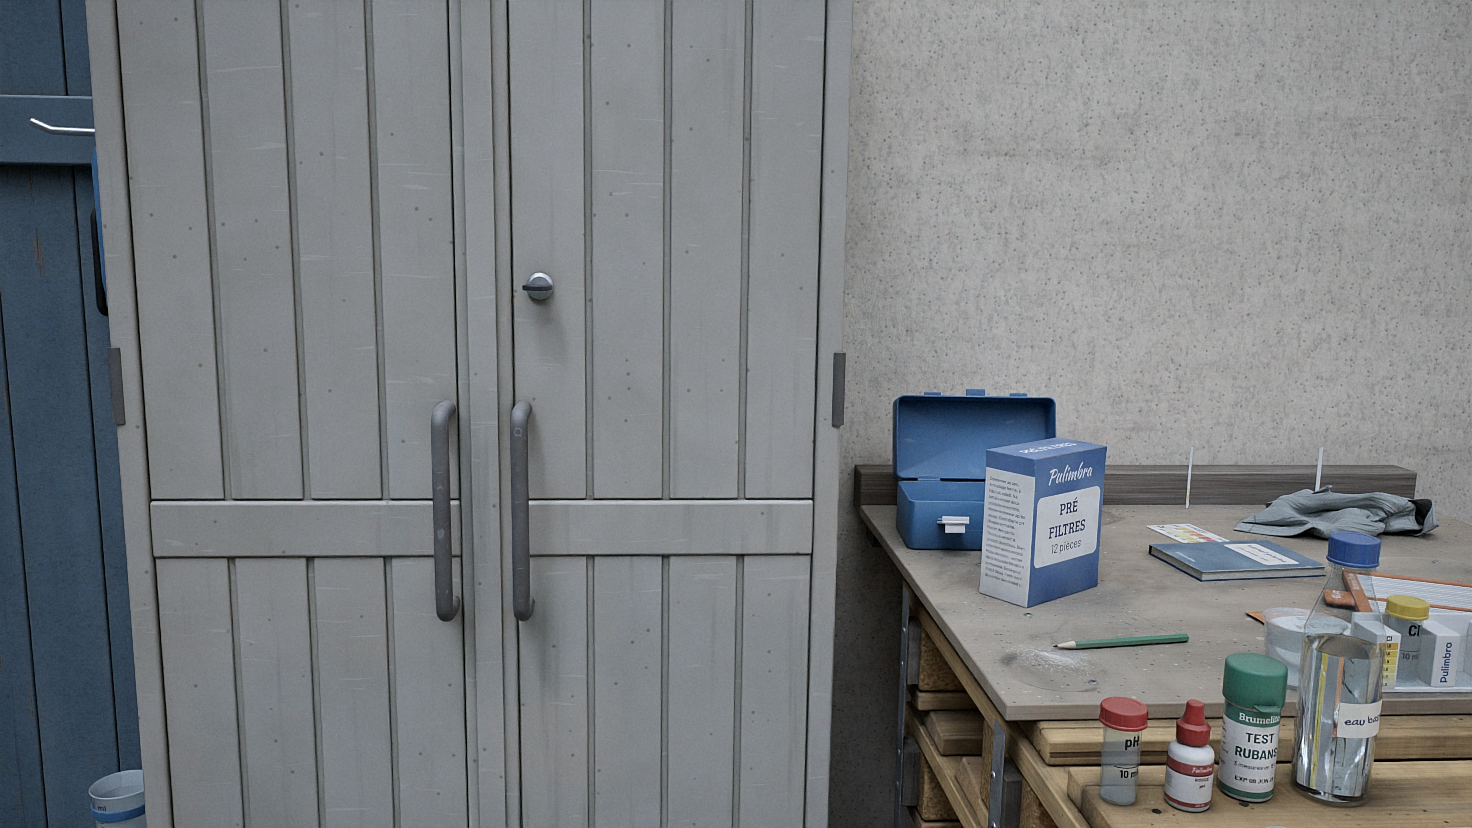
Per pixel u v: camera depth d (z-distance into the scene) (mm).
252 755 1110
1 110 1328
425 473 1076
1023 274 1545
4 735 1474
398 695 1110
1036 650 1006
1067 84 1507
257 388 1053
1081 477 1145
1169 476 1548
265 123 1016
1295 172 1546
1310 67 1524
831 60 1035
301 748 1113
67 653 1459
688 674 1126
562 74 1026
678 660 1123
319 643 1097
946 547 1313
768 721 1140
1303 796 782
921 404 1454
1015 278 1545
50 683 1465
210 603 1083
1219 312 1571
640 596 1110
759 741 1143
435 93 1021
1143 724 754
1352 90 1533
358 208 1033
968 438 1449
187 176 1019
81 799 1492
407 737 1118
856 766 1646
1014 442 1449
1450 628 951
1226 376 1587
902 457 1447
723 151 1046
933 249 1531
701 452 1091
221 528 1069
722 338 1074
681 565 1108
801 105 1044
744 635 1123
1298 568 1230
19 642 1455
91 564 1442
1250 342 1581
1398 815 758
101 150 1007
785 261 1066
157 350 1042
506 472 1077
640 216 1051
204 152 1019
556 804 1139
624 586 1107
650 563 1105
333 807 1125
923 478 1408
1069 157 1523
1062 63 1502
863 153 1504
